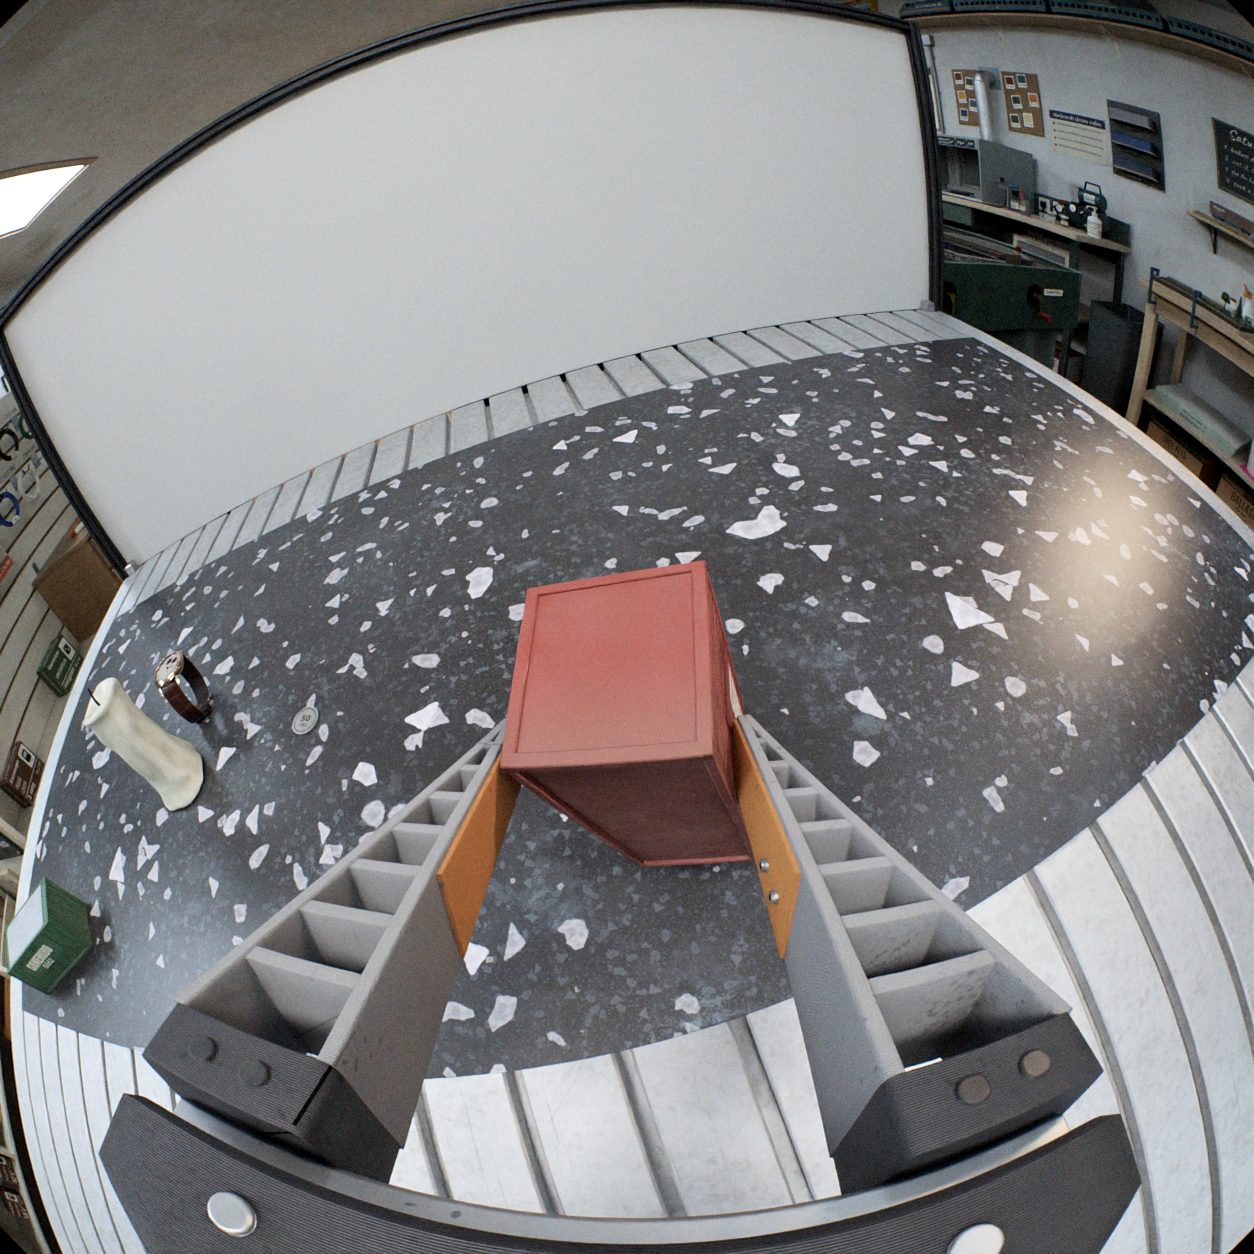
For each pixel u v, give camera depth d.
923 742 0.280
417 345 0.641
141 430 0.556
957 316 0.835
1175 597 0.290
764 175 0.570
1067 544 0.352
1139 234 1.285
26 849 0.318
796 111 0.497
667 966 0.230
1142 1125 0.084
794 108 0.493
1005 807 0.241
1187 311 1.008
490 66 0.392
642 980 0.227
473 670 0.379
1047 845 0.219
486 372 0.697
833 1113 0.053
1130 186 1.134
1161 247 1.195
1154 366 1.578
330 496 0.640
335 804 0.321
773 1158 0.154
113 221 0.326
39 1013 0.178
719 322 0.725
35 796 0.621
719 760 0.126
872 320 0.727
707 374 0.663
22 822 0.619
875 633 0.336
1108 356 1.622
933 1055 0.062
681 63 0.431
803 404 0.550
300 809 0.322
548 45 0.385
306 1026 0.062
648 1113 0.189
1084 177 1.383
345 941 0.073
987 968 0.056
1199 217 0.792
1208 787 0.199
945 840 0.240
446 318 0.628
